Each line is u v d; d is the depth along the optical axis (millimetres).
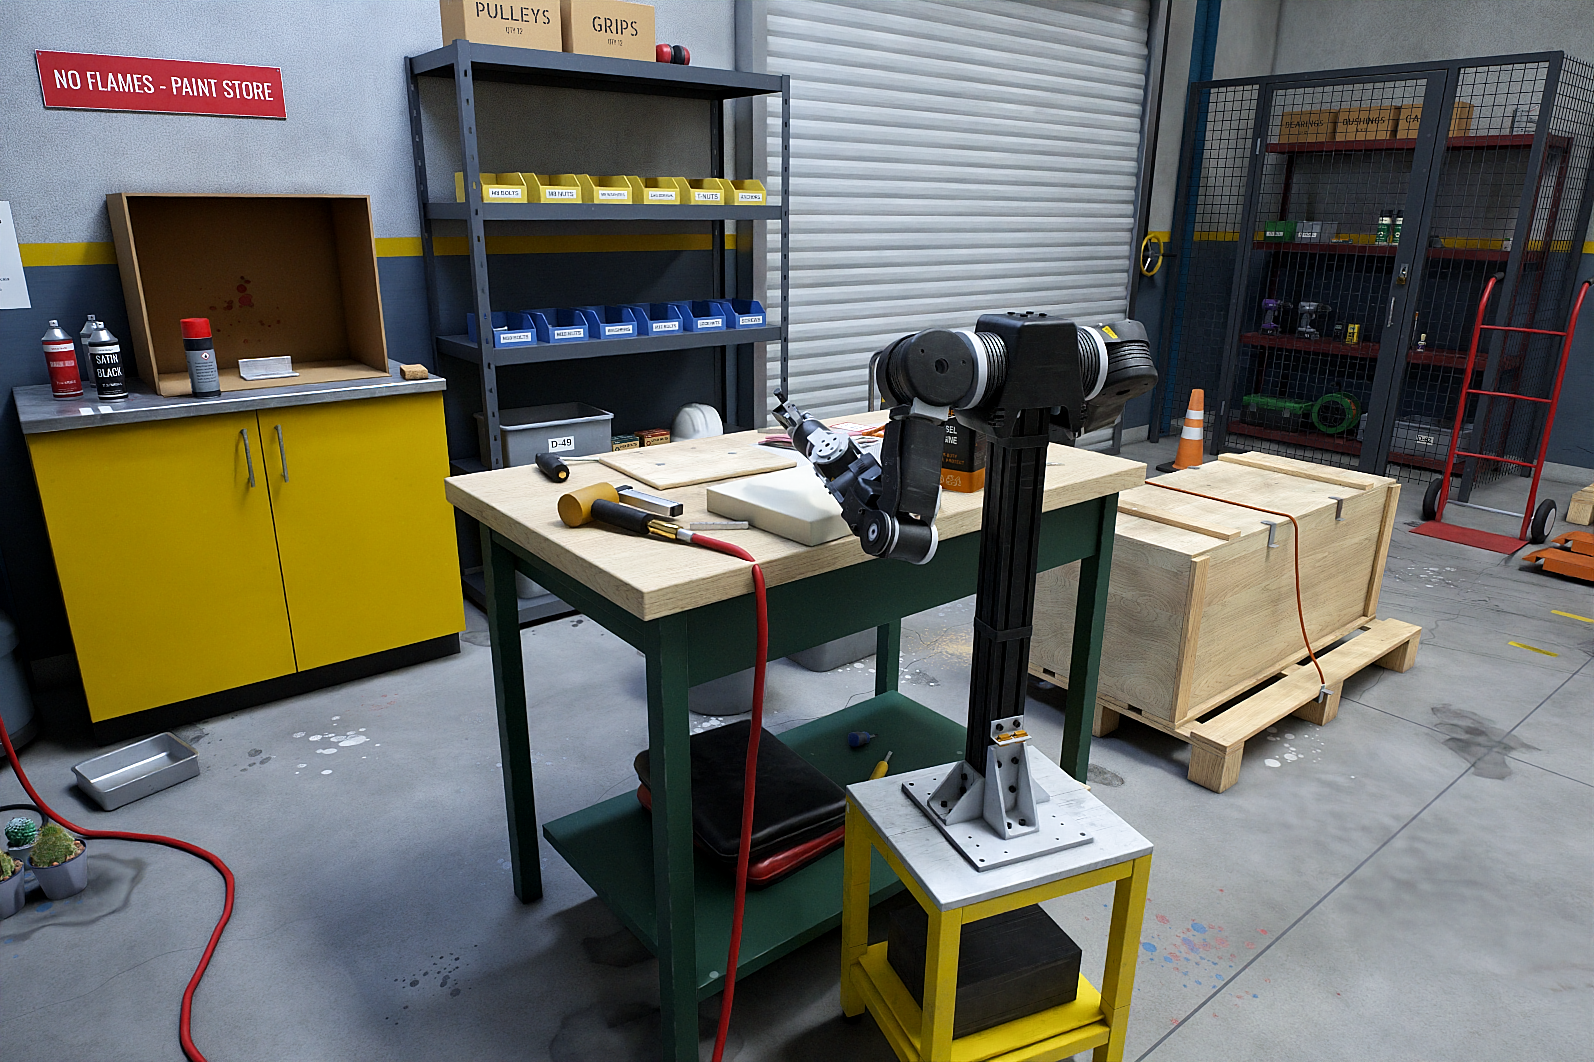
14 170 2609
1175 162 5836
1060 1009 1605
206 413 2526
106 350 2466
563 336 3269
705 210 3445
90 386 2732
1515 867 2200
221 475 2605
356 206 2892
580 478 1834
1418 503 5020
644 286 3866
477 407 3568
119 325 2840
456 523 3621
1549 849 2263
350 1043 1710
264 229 2996
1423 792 2489
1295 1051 1711
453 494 1804
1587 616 3604
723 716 2843
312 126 3023
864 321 4532
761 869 1805
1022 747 1515
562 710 2867
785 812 1858
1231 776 2497
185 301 2913
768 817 1842
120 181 2759
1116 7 5158
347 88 3057
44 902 2042
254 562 2708
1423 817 2385
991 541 1433
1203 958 1928
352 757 2607
